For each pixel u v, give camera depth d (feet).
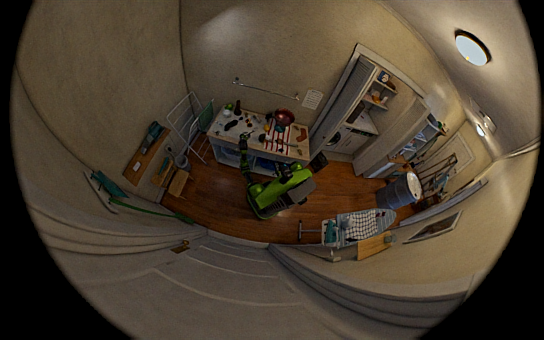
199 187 5.004
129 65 1.941
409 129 4.200
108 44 1.039
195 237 2.381
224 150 6.285
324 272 0.969
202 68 4.602
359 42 3.239
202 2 2.879
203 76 4.853
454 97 2.862
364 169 6.738
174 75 4.183
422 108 3.586
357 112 6.139
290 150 4.764
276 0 2.854
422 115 3.520
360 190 6.547
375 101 6.295
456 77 1.733
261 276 1.212
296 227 4.623
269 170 6.536
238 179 5.932
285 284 0.950
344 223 2.661
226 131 4.699
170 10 2.575
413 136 4.329
